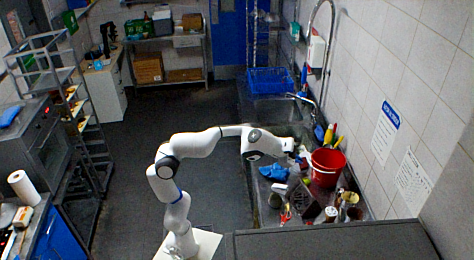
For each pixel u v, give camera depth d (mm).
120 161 3633
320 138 2346
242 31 4333
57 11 3072
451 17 910
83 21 3833
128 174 3487
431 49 1062
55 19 2989
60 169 2282
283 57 3653
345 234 643
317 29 2309
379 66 1483
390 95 1430
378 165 1662
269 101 2793
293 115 2892
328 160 2090
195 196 3275
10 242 1701
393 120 1440
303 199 1870
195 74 4595
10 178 1767
